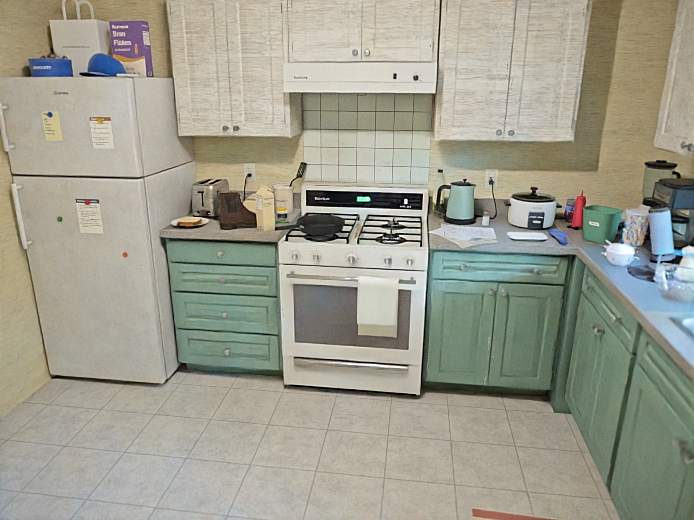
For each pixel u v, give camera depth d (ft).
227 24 8.950
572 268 8.519
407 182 10.394
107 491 7.357
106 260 9.129
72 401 9.450
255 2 8.790
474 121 8.908
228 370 10.421
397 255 8.655
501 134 8.900
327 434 8.598
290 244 8.853
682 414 5.125
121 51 9.178
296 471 7.767
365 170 10.433
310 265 8.998
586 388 7.905
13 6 8.783
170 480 7.573
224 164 10.804
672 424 5.308
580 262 8.325
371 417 9.046
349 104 10.087
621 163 9.773
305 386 9.939
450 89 8.791
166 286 9.733
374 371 9.385
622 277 6.975
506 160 10.034
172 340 10.084
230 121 9.452
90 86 8.224
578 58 8.390
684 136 7.216
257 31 8.924
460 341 9.168
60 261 9.260
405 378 9.344
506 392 9.753
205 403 9.419
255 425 8.817
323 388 9.902
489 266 8.690
